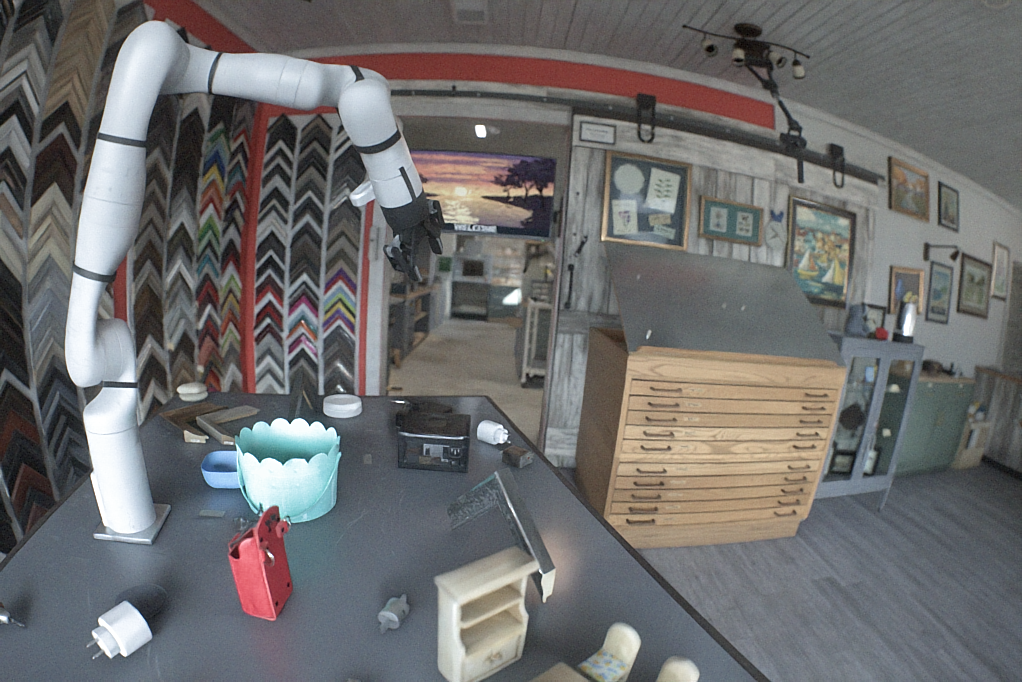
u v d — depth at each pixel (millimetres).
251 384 2844
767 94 2523
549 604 540
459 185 2459
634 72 2535
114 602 361
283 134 2554
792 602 1487
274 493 638
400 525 706
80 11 860
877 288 2754
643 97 2488
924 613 1164
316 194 2619
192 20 1585
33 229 970
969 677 702
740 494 1936
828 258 2655
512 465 987
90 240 401
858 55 1656
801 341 1941
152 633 344
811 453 1908
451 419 1029
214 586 464
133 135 393
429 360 5833
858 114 2361
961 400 2448
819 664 1096
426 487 851
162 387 1883
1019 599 925
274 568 448
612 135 2530
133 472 506
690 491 1927
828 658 1112
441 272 9863
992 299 2764
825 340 1963
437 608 516
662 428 1873
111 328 479
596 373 2399
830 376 1841
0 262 831
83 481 588
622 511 1936
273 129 2562
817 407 1870
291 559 565
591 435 2377
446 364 5690
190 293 2081
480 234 2504
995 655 718
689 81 2523
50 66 843
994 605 990
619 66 2513
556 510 802
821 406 1870
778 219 2596
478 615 387
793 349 1894
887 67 1634
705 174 2597
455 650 376
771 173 2562
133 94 370
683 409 1861
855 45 1579
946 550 1560
